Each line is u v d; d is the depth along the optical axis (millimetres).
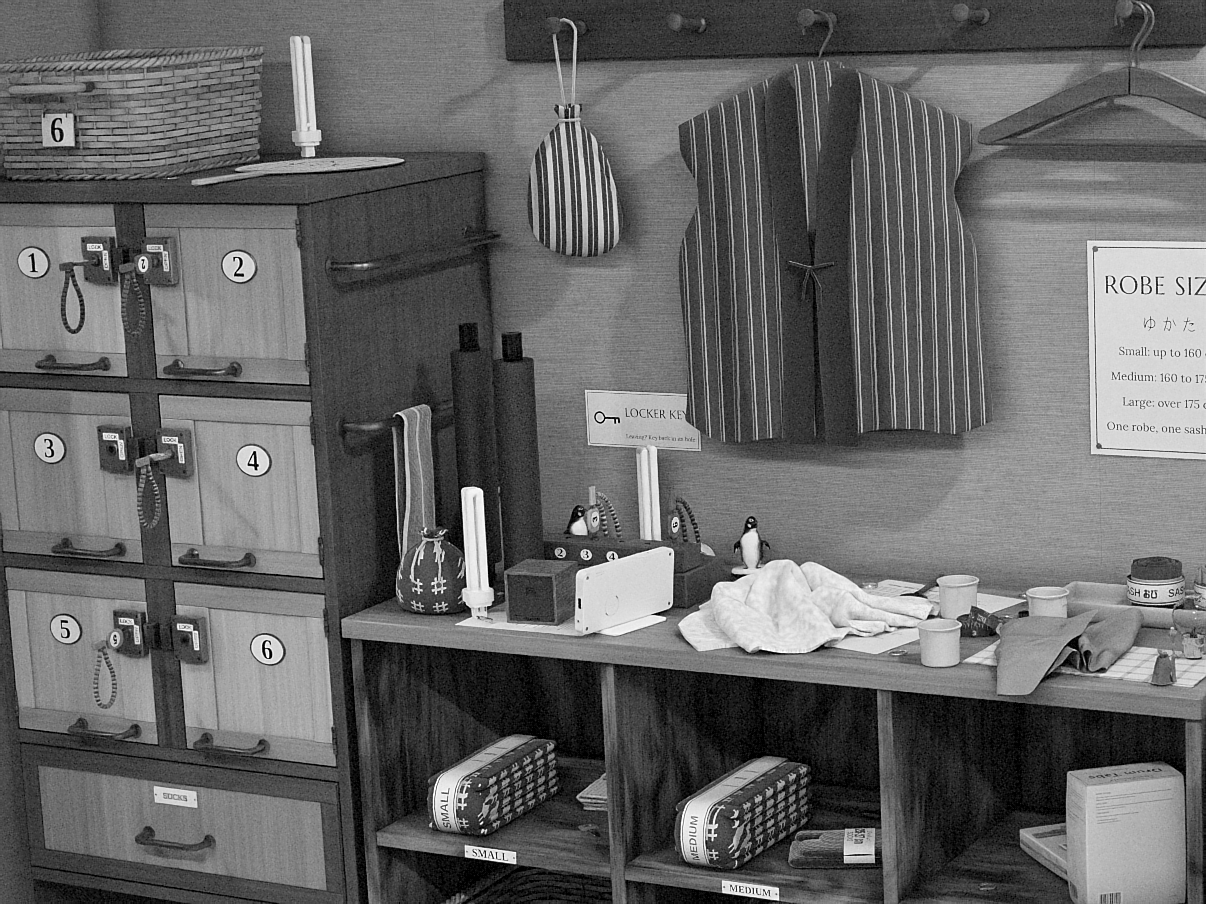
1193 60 3299
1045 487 3489
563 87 3718
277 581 3584
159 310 3596
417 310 3669
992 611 3399
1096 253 3399
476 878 3800
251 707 3646
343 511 3545
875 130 3426
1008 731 3508
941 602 3372
